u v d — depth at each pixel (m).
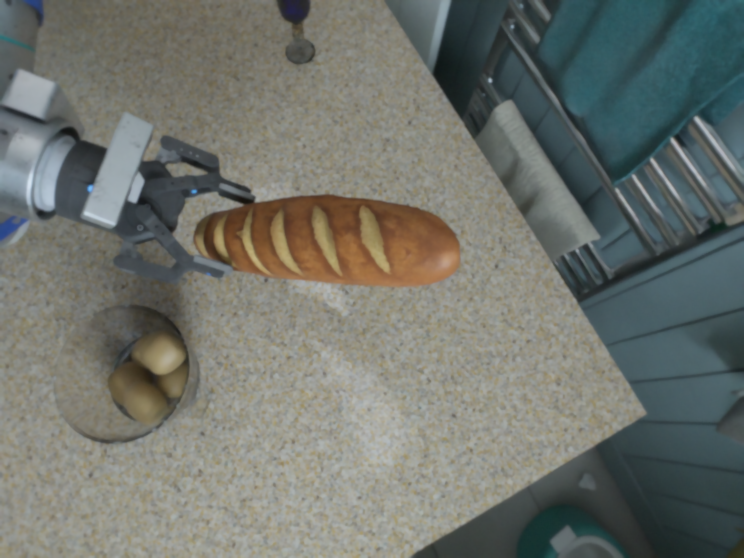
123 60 0.745
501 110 0.848
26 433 0.593
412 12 0.971
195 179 0.462
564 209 0.800
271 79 0.741
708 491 0.940
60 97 0.415
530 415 0.614
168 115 0.720
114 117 0.717
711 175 0.650
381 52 0.760
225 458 0.591
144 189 0.449
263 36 0.763
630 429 1.113
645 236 0.659
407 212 0.338
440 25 0.912
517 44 0.741
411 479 0.590
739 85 0.479
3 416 0.598
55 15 0.766
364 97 0.736
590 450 1.312
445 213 0.687
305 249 0.381
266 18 0.773
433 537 0.572
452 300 0.652
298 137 0.715
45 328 0.629
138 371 0.573
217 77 0.740
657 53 0.503
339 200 0.377
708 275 0.723
